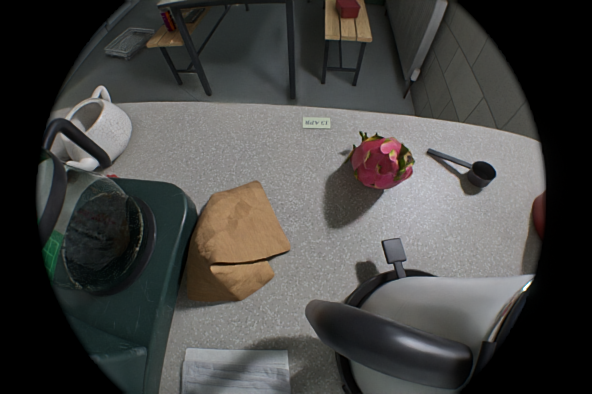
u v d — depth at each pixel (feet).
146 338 0.742
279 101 5.471
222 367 0.809
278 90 5.635
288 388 0.738
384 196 1.106
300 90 5.608
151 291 0.812
